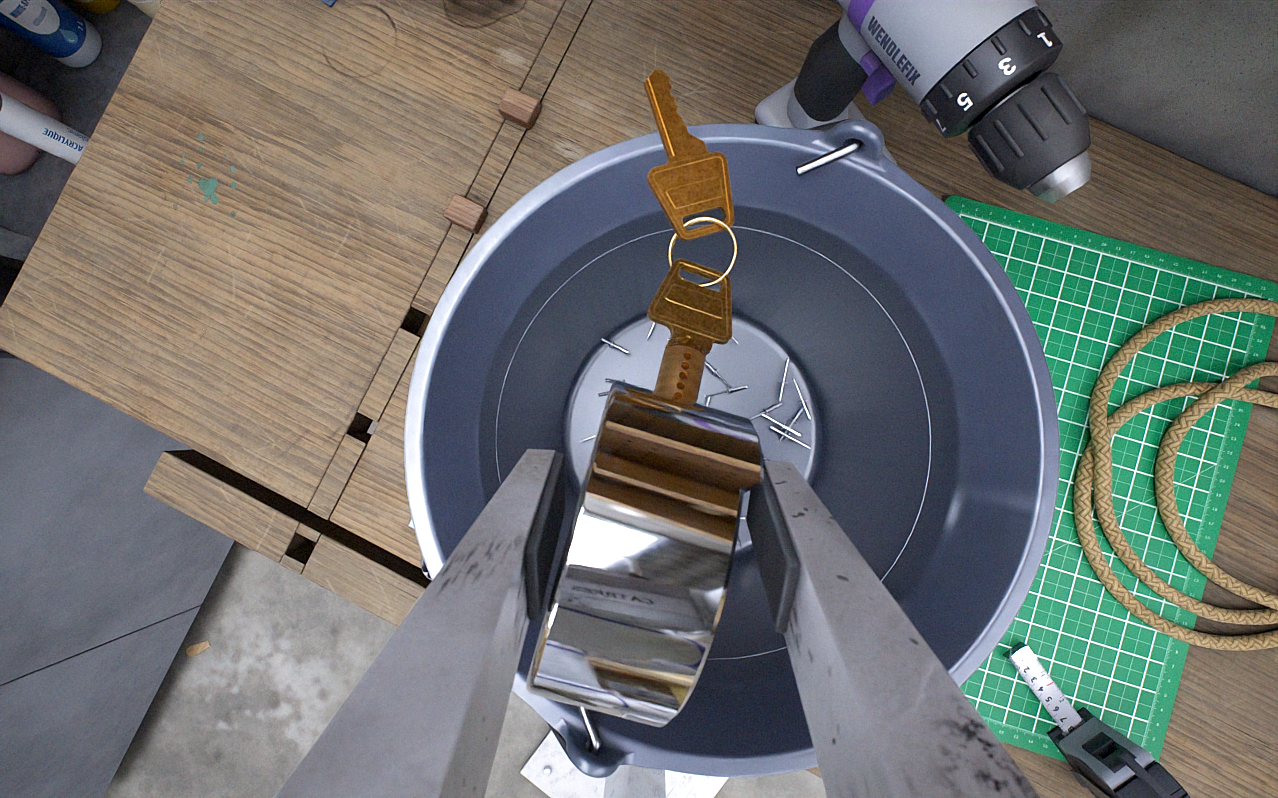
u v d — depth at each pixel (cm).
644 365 48.9
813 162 26.2
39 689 95.8
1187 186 48.4
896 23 27.2
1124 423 47.3
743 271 39.3
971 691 46.8
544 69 51.0
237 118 51.8
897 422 35.5
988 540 27.0
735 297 44.7
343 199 51.1
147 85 52.3
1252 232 48.1
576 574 9.4
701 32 50.6
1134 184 48.6
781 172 28.0
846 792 6.6
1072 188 26.8
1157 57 42.9
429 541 26.3
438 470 27.4
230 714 137.8
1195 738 46.4
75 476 83.7
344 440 50.1
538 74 51.0
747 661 31.4
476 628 7.1
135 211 51.8
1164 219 48.4
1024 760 46.8
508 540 8.8
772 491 10.6
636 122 50.5
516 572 8.3
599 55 50.9
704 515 9.9
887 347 34.3
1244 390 46.0
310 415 50.3
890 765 5.7
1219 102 44.0
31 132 78.1
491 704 7.1
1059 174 26.6
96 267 51.7
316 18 52.0
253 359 50.8
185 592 120.3
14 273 103.7
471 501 29.2
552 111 50.8
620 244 33.0
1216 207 48.3
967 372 28.6
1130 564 45.9
